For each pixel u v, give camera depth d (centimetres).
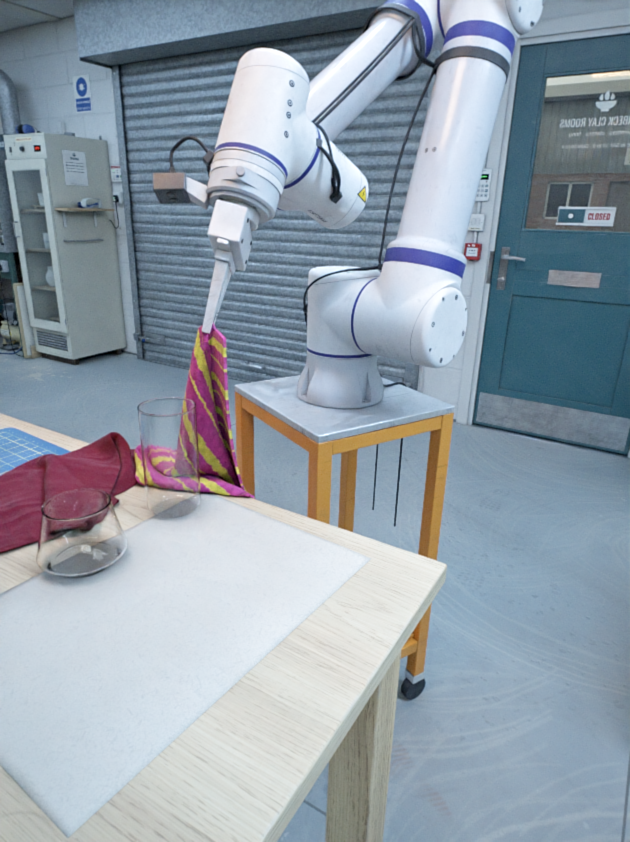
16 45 468.3
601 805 127.7
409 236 106.4
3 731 42.4
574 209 292.2
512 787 131.2
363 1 282.3
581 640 177.0
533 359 324.5
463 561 215.6
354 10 286.2
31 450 89.9
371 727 63.8
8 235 449.7
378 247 346.9
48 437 95.8
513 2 97.8
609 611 190.2
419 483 276.4
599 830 122.5
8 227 448.4
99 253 459.6
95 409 366.0
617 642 176.5
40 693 45.8
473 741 142.4
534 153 293.7
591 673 164.3
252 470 143.1
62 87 454.6
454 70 102.0
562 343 313.9
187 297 441.4
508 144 299.1
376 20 107.5
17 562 62.4
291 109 72.2
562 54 275.2
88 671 48.0
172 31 345.4
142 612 55.1
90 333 467.6
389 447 317.6
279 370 414.0
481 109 102.0
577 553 222.3
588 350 307.9
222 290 73.4
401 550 66.2
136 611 55.2
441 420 124.6
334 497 261.2
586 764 137.1
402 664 166.0
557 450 318.6
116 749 41.2
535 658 169.4
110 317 481.5
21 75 475.4
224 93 372.1
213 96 377.4
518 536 233.1
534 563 215.3
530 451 316.4
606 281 293.0
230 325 426.1
